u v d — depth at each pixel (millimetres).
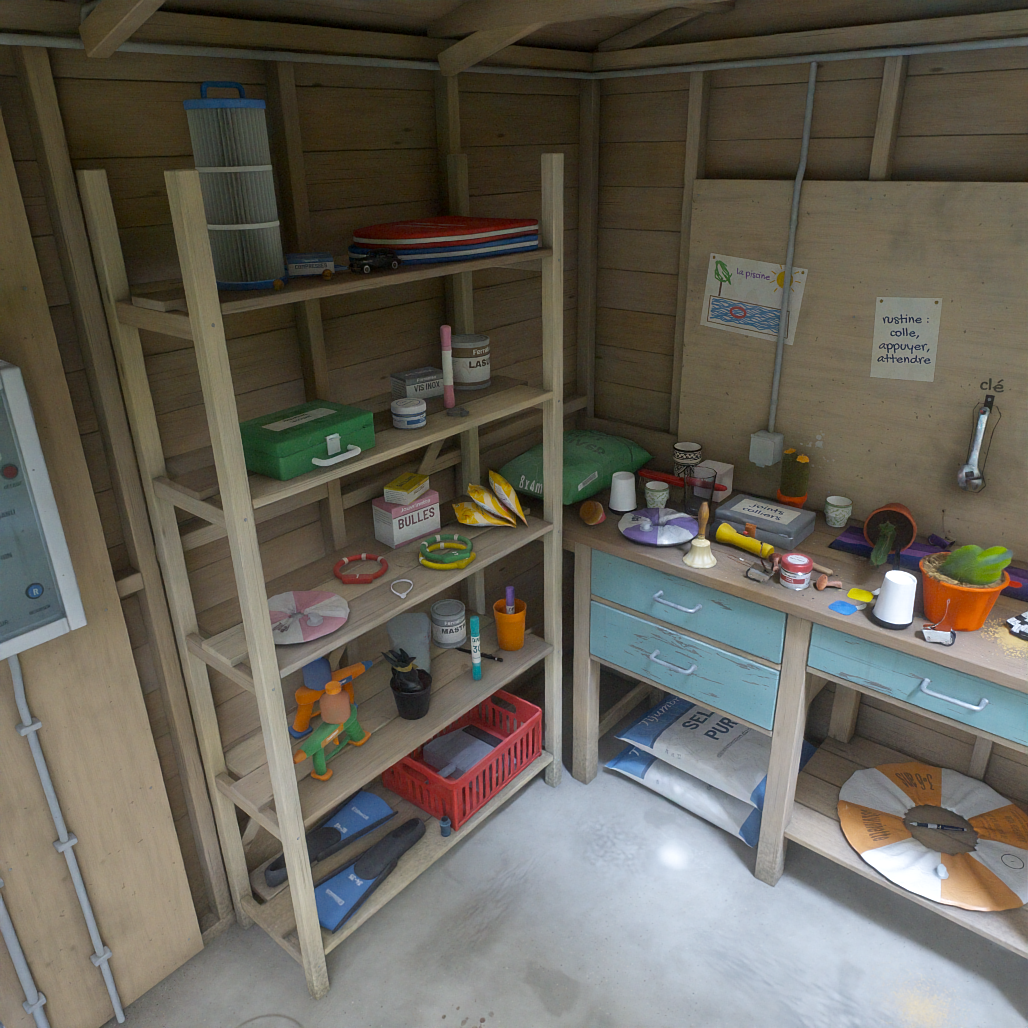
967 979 1962
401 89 1967
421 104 2007
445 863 2313
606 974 1995
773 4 2058
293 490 1530
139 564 1697
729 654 2056
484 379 2093
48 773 1620
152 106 1539
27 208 1426
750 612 1975
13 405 1280
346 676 2065
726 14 2138
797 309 2197
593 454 2428
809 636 1898
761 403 2350
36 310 1416
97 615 1635
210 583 1890
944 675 1715
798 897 2184
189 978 2011
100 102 1471
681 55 2200
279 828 1776
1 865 1613
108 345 1540
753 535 2160
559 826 2428
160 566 1784
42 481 1340
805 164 2073
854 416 2190
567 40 2257
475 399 2016
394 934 2110
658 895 2199
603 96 2435
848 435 2217
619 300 2622
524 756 2439
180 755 1904
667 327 2541
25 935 1688
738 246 2247
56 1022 1794
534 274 2481
